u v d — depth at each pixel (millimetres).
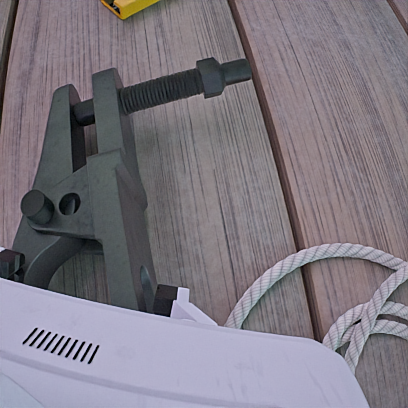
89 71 243
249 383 83
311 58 274
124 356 84
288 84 261
